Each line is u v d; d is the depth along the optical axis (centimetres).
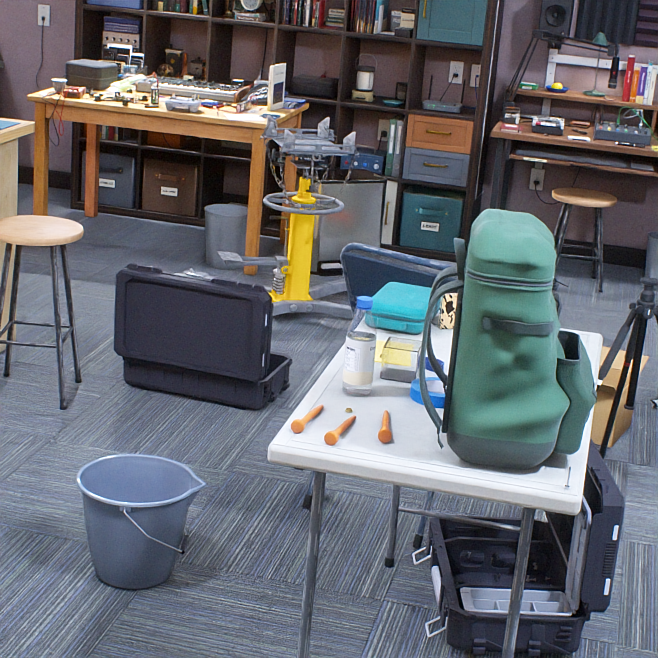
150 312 461.4
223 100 650.0
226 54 708.9
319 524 263.7
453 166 668.8
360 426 266.5
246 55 720.2
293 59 708.6
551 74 684.5
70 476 404.2
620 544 390.9
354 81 699.4
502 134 629.2
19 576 344.6
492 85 678.3
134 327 465.0
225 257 552.2
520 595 257.5
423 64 691.2
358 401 279.6
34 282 589.7
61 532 369.5
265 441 442.3
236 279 620.2
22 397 461.1
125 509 329.2
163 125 617.6
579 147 622.6
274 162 690.1
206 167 704.6
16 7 742.7
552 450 250.9
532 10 678.8
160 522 334.6
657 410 500.6
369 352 279.2
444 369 303.1
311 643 325.7
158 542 337.0
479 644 322.5
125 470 356.6
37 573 346.8
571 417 250.9
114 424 445.3
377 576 360.7
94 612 330.9
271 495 403.4
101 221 702.5
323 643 326.2
